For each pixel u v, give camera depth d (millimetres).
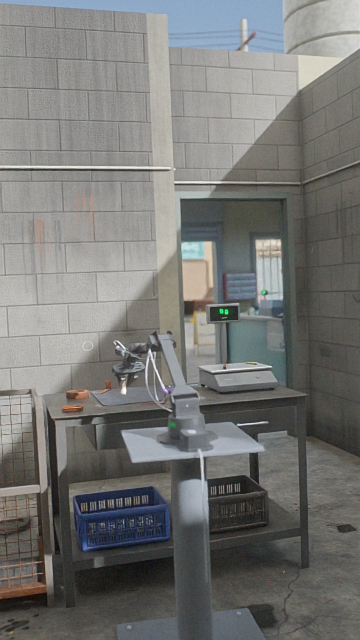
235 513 2929
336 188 4934
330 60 5501
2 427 4320
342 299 4940
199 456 2024
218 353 9257
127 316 4521
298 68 5424
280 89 5387
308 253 5449
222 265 9062
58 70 4330
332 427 5199
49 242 4358
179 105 5159
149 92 4503
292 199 5448
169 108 4546
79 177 4396
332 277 5072
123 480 4483
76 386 4443
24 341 4338
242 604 2640
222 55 5240
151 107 4511
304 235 5494
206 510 2219
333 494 3988
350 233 4772
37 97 4301
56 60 4324
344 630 2398
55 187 4355
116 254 4484
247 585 2810
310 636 2368
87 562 2686
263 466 4688
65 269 4394
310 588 2753
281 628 2436
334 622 2460
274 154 5394
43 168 4313
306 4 6969
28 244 4322
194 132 5201
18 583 2682
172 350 2358
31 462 4380
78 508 2827
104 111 4424
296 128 5439
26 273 4325
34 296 4345
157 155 4536
